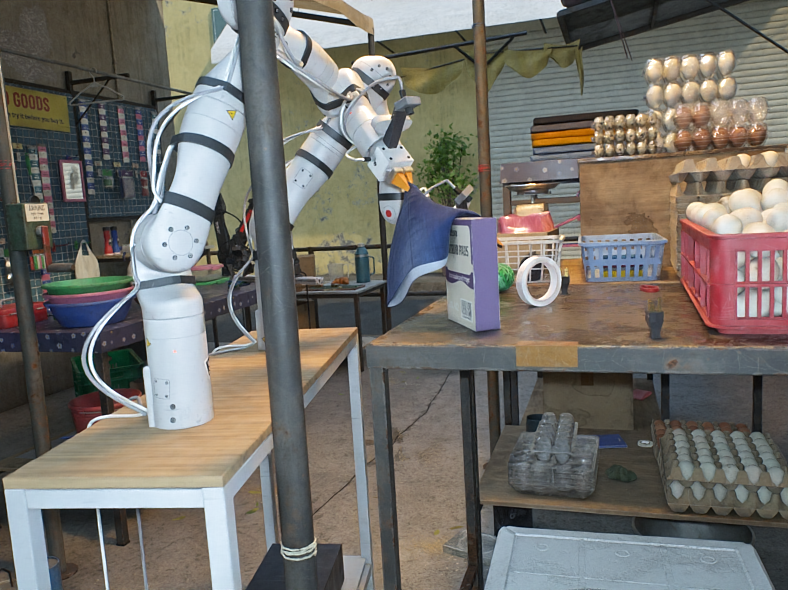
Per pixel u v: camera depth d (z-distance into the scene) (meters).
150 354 1.041
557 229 2.094
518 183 3.061
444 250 1.203
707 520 1.706
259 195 0.915
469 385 1.763
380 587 2.017
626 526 2.296
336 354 1.551
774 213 1.019
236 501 2.679
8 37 4.255
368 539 1.889
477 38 2.622
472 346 1.048
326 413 3.760
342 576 1.770
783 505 1.679
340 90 1.366
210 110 1.032
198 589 2.064
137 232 1.025
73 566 2.235
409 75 5.412
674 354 0.961
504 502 1.859
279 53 1.142
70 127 4.672
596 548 1.524
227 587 0.868
